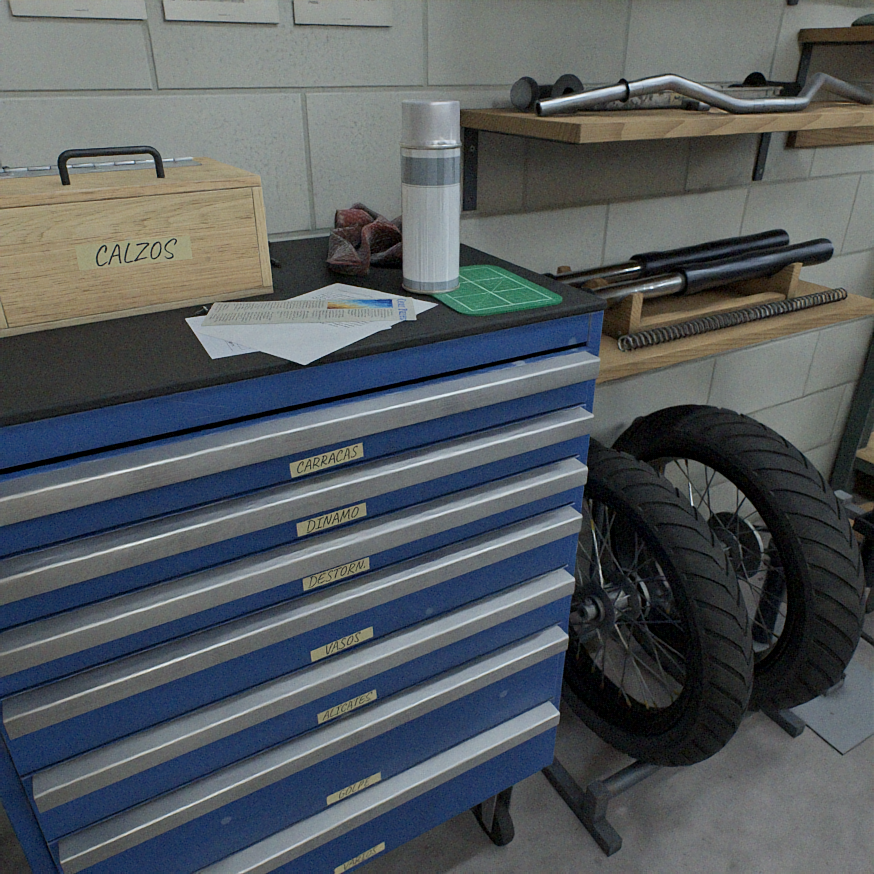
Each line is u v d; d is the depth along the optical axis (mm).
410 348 703
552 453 849
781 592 1625
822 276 1818
